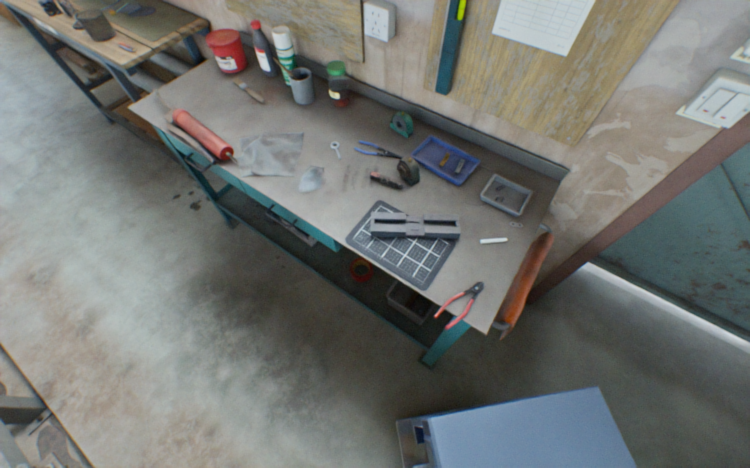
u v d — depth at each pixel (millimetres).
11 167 2203
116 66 1381
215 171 1254
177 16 1517
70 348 1558
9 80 2747
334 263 1560
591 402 705
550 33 736
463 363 1504
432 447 684
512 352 1528
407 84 1100
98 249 1851
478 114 1020
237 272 1765
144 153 2263
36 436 1416
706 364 1492
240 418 1394
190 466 1305
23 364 1521
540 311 1633
